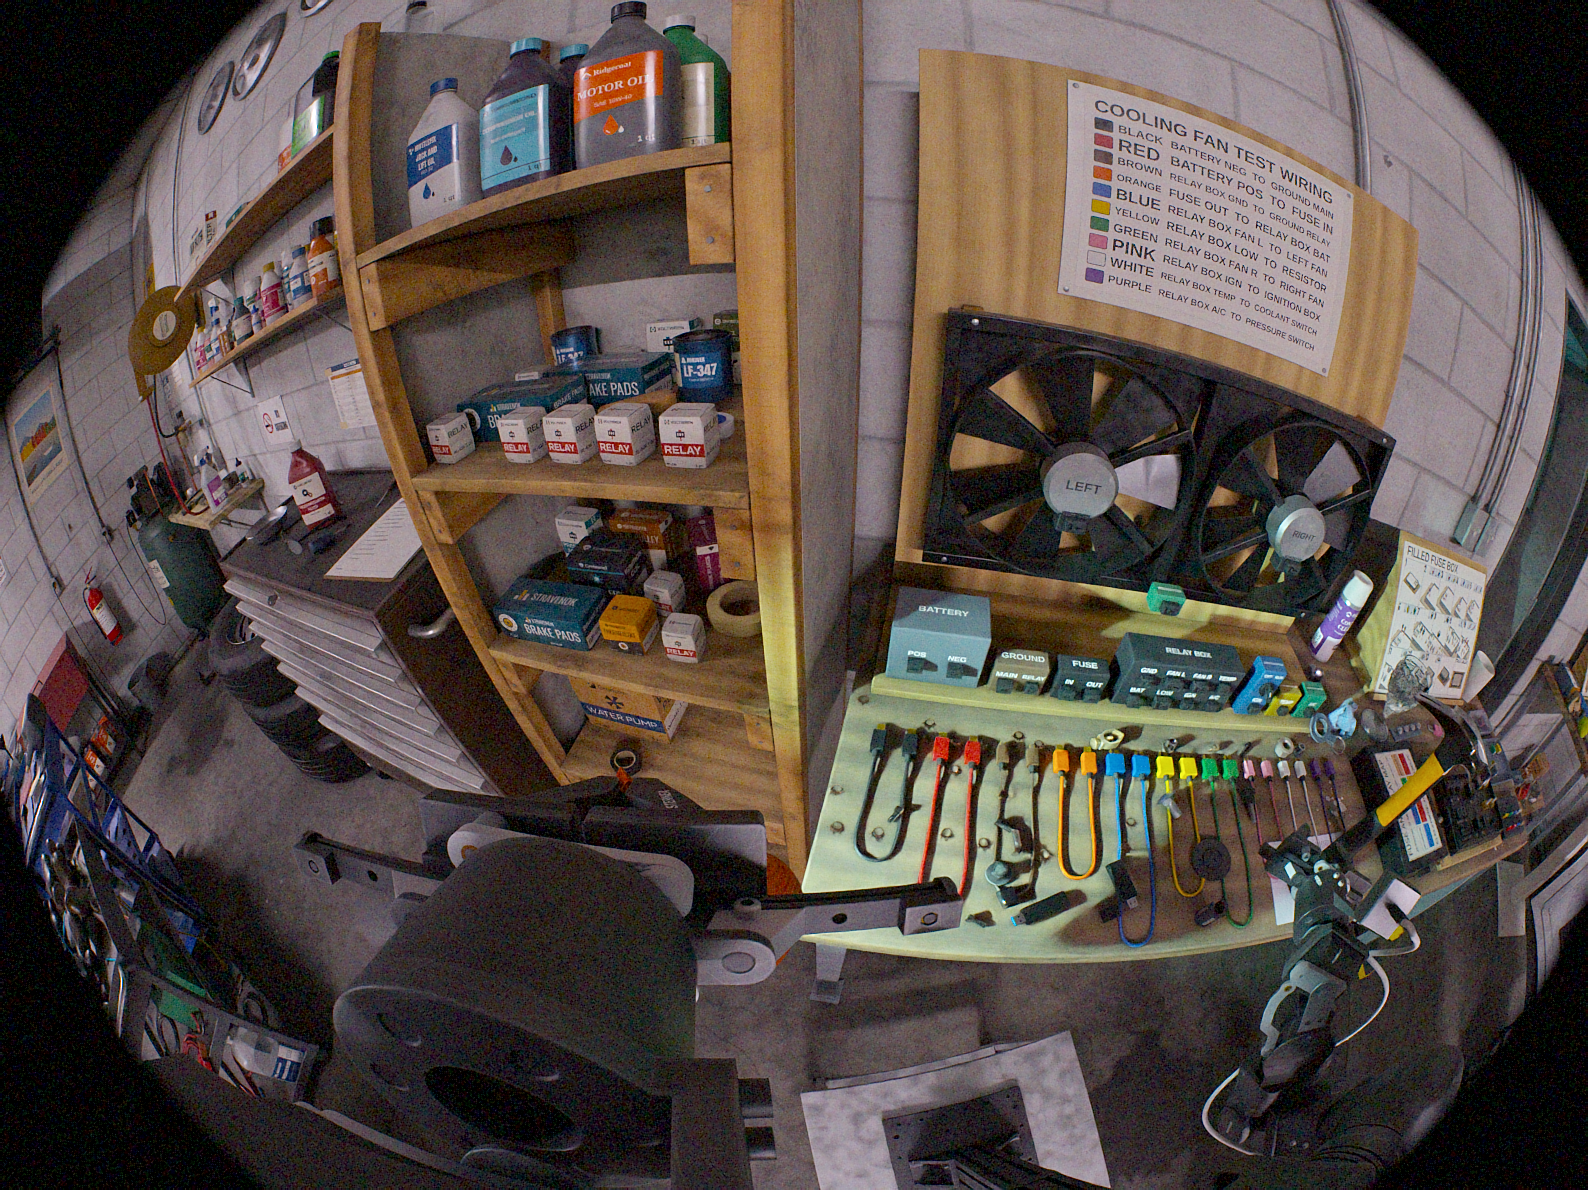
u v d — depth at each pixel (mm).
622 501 1054
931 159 465
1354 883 260
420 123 308
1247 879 449
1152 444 548
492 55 366
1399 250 280
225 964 568
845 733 671
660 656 773
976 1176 323
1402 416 526
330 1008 737
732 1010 1024
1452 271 275
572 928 65
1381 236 286
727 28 424
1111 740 632
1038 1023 947
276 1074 341
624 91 302
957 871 521
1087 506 592
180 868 820
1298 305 428
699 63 327
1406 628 585
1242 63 258
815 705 822
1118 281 507
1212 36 244
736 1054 926
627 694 980
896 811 574
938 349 632
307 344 909
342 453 1146
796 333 414
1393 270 309
